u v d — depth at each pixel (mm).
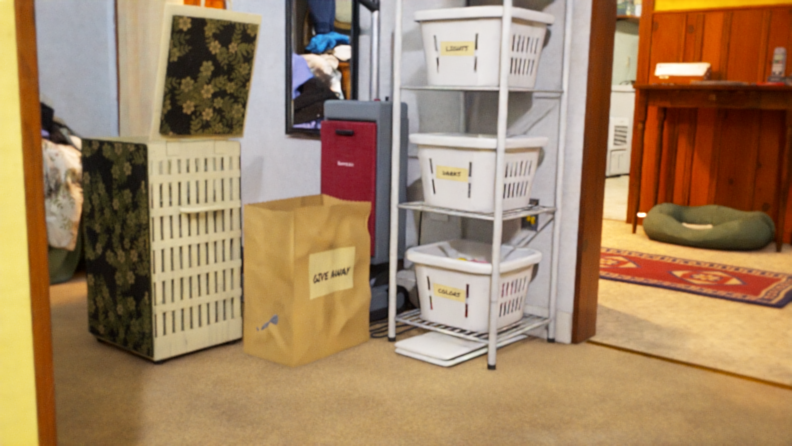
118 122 3571
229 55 1889
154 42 3275
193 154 1934
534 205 2181
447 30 1969
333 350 2058
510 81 1963
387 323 2352
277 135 2886
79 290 2662
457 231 2358
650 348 2167
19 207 539
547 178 2186
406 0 2434
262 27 2873
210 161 1977
